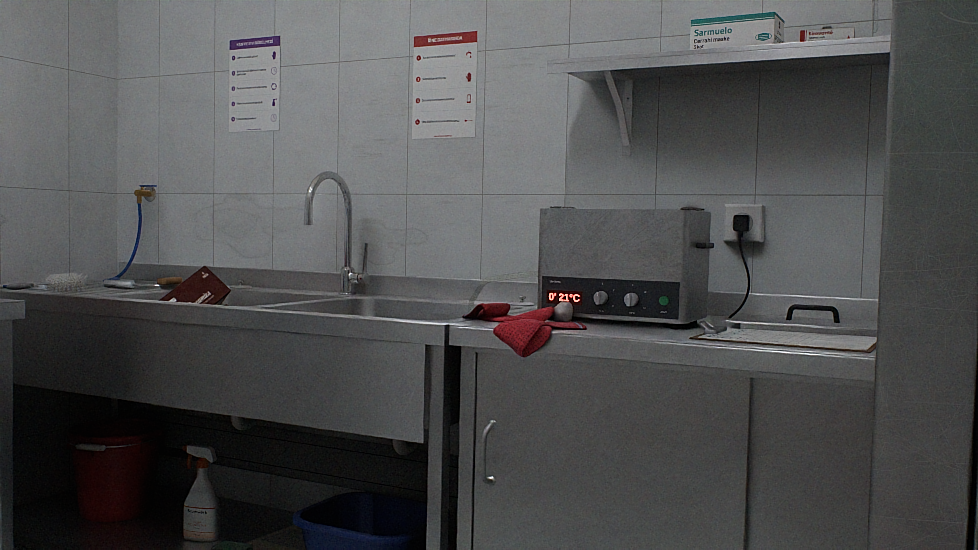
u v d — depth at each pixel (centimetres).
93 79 311.9
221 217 301.6
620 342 174.9
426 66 263.7
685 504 174.0
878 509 45.6
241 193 297.3
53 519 275.3
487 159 256.3
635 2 235.3
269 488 296.7
